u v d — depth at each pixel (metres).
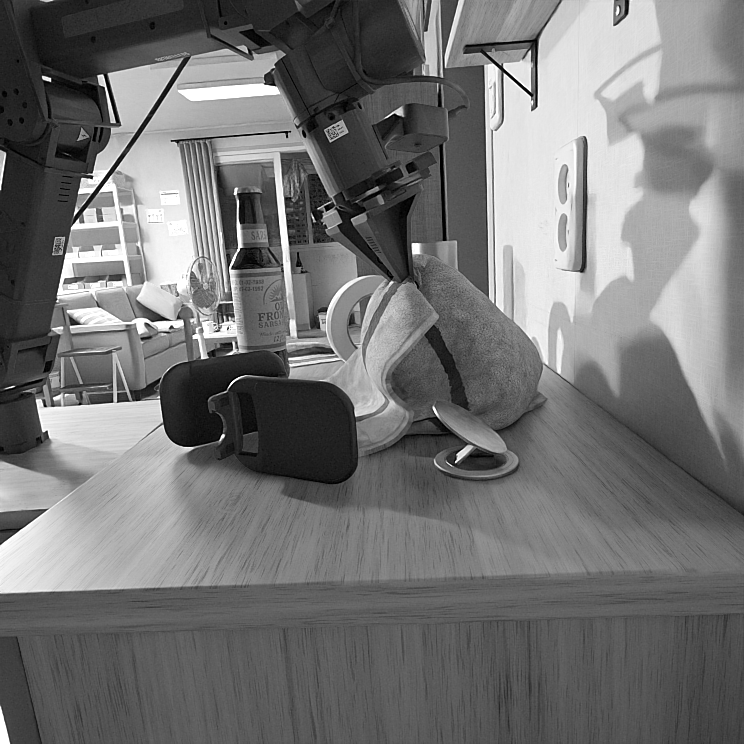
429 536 0.285
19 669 0.279
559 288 0.606
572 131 0.534
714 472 0.320
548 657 0.264
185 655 0.272
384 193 0.422
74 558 0.286
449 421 0.355
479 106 1.694
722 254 0.301
